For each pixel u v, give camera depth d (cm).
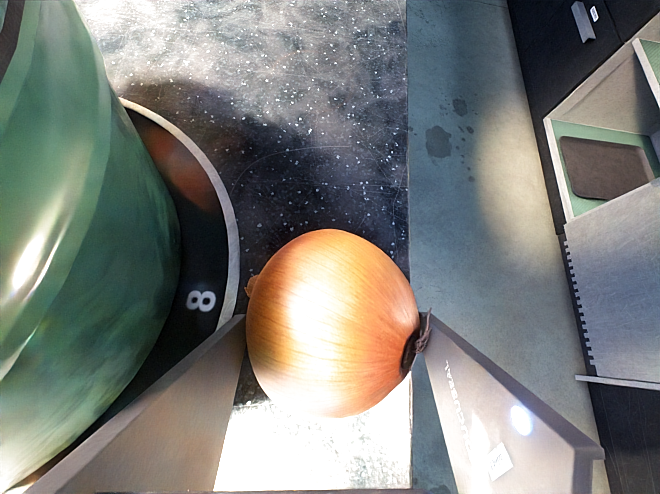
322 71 21.9
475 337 108.0
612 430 91.0
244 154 18.5
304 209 17.7
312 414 9.3
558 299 117.7
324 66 22.1
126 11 21.6
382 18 25.0
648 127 136.9
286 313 8.6
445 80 154.9
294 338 8.4
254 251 16.4
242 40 22.1
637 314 88.2
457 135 142.1
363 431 13.9
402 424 14.2
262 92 20.5
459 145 140.0
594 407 103.5
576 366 108.8
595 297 101.5
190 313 14.7
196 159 17.9
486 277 117.2
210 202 17.0
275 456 13.2
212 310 14.9
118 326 9.7
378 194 18.7
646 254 87.7
